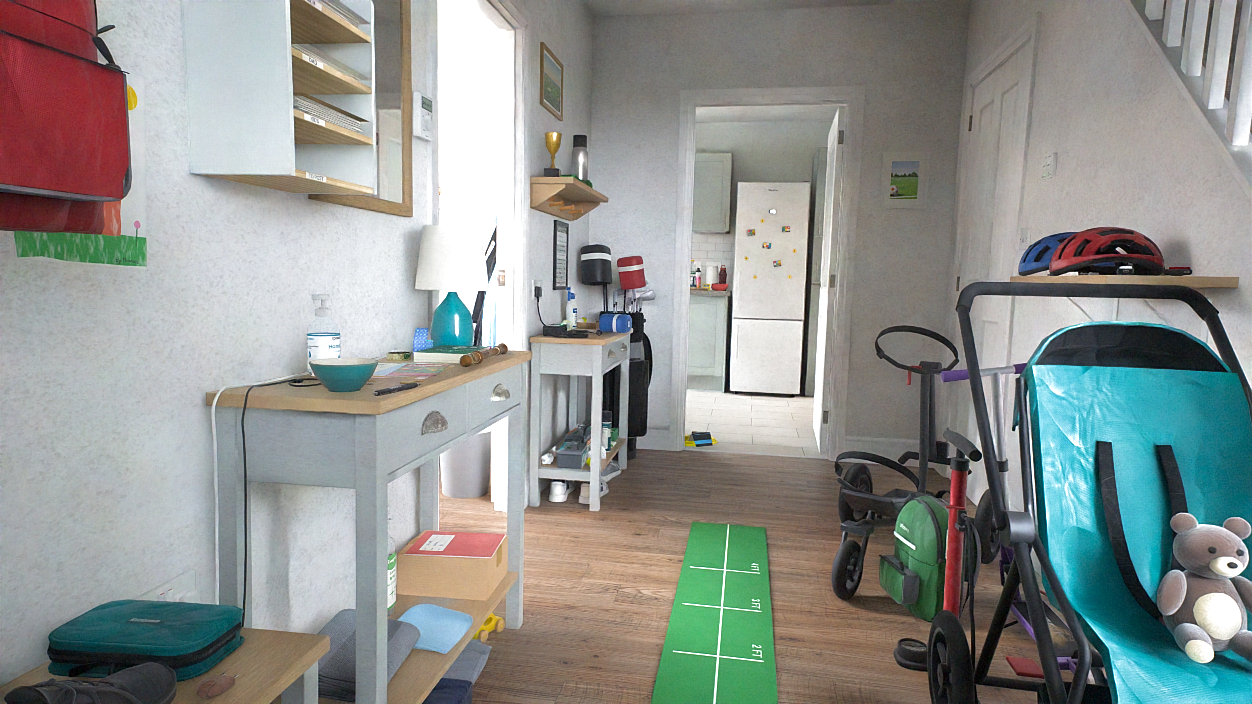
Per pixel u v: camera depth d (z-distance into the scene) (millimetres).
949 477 3940
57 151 785
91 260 1106
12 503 1009
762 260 6465
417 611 1829
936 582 2270
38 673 1016
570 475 3278
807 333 6708
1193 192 1903
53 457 1062
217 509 1300
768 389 6559
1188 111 1945
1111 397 1513
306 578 1677
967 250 3785
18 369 1008
